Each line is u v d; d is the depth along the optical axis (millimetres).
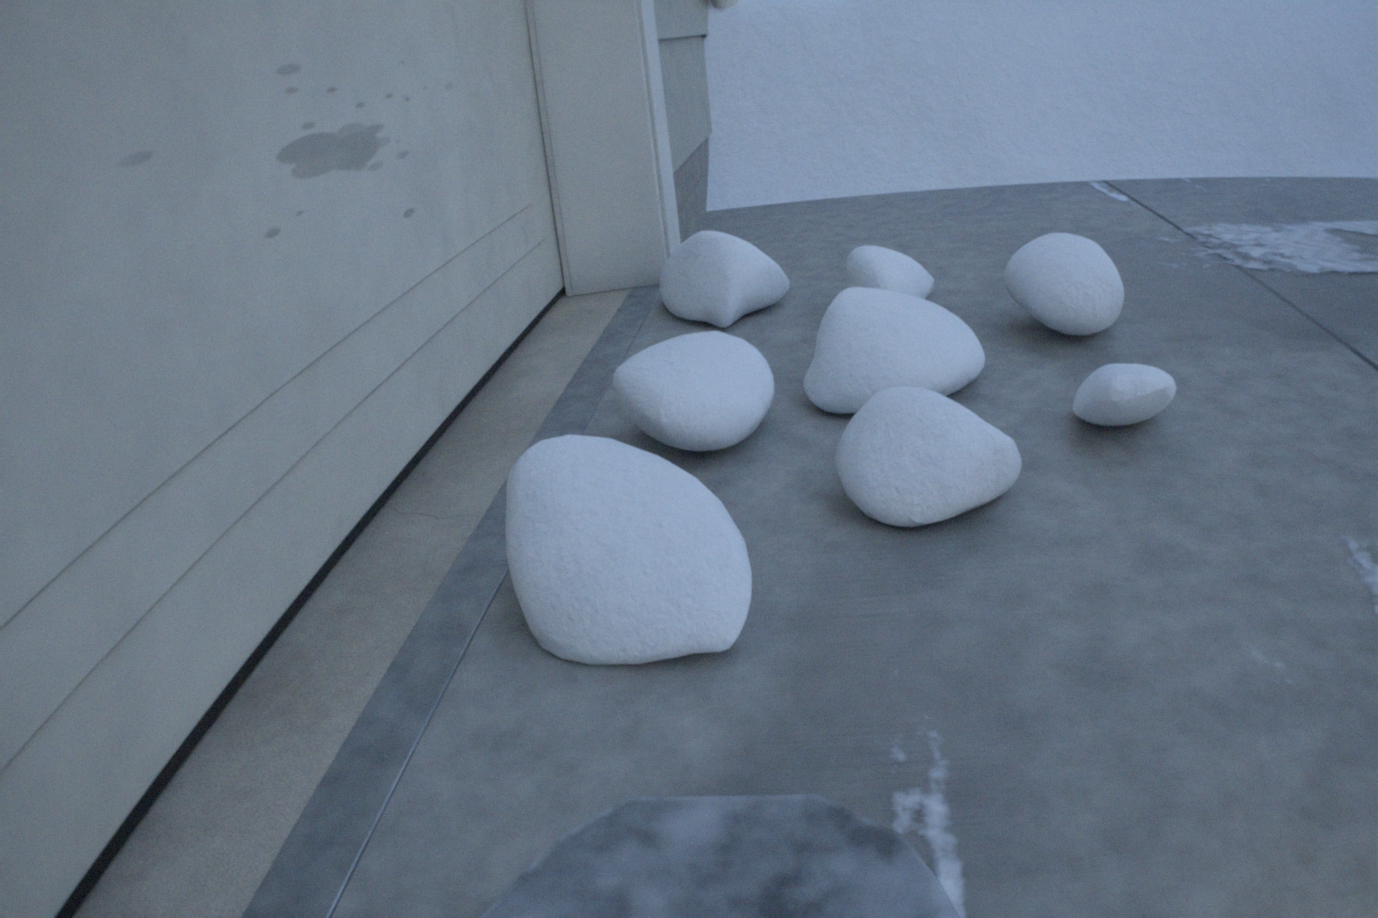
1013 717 416
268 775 446
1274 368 722
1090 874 327
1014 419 707
